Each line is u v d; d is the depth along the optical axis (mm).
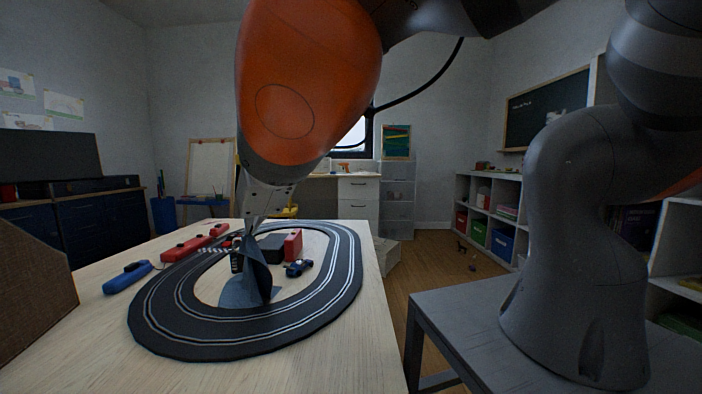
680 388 255
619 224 991
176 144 2560
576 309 303
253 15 122
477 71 2399
